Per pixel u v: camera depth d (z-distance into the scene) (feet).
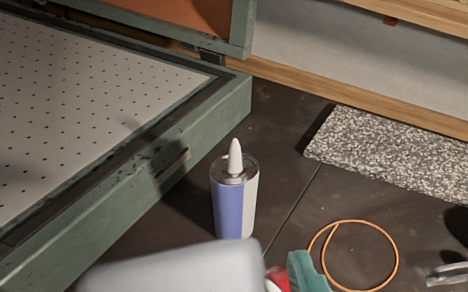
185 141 1.745
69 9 2.758
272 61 2.689
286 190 2.042
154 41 2.783
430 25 1.390
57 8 2.783
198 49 2.095
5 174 1.331
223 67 2.135
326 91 2.715
